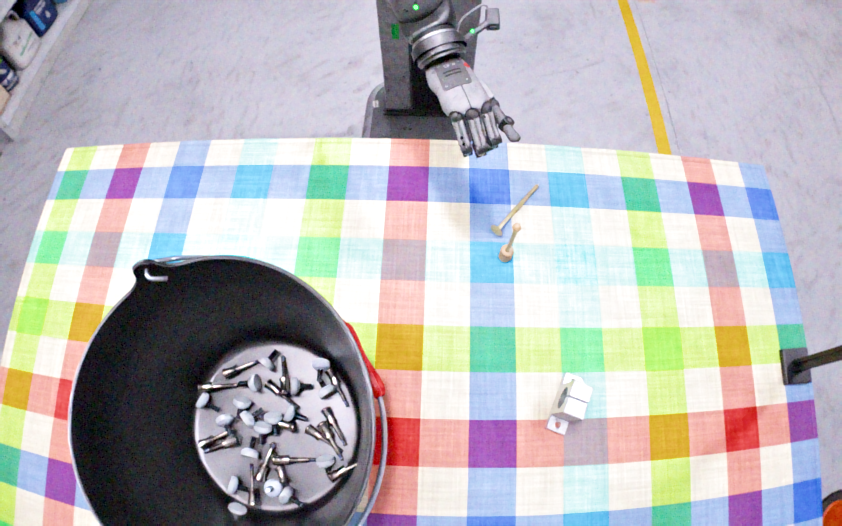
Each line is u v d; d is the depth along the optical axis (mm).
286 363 638
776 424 594
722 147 1703
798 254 1520
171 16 2018
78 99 1827
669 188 751
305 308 506
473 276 692
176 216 732
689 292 680
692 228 722
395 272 695
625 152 778
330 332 504
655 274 692
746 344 645
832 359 531
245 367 626
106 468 411
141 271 436
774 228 723
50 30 1950
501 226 709
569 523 556
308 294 464
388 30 1123
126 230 723
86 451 397
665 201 742
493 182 753
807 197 1619
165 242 714
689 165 771
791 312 663
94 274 692
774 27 2041
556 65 1847
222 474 576
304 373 633
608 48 1898
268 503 563
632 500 565
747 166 773
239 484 562
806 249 1528
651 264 698
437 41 490
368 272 695
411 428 609
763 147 1710
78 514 543
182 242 714
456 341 655
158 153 783
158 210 737
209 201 742
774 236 717
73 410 397
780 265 696
